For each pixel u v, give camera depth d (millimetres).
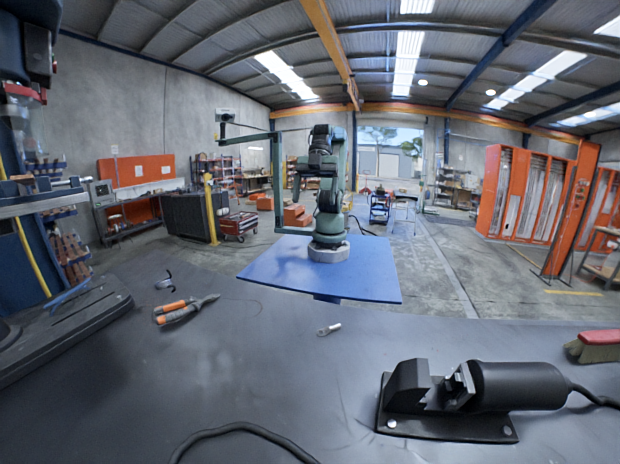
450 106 6549
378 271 651
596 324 201
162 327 326
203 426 161
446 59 3905
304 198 7708
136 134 3690
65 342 184
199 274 569
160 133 4444
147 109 3765
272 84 7113
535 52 2276
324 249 726
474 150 7368
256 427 169
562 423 95
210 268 2317
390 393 188
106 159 2835
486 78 4169
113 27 1834
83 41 1656
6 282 275
